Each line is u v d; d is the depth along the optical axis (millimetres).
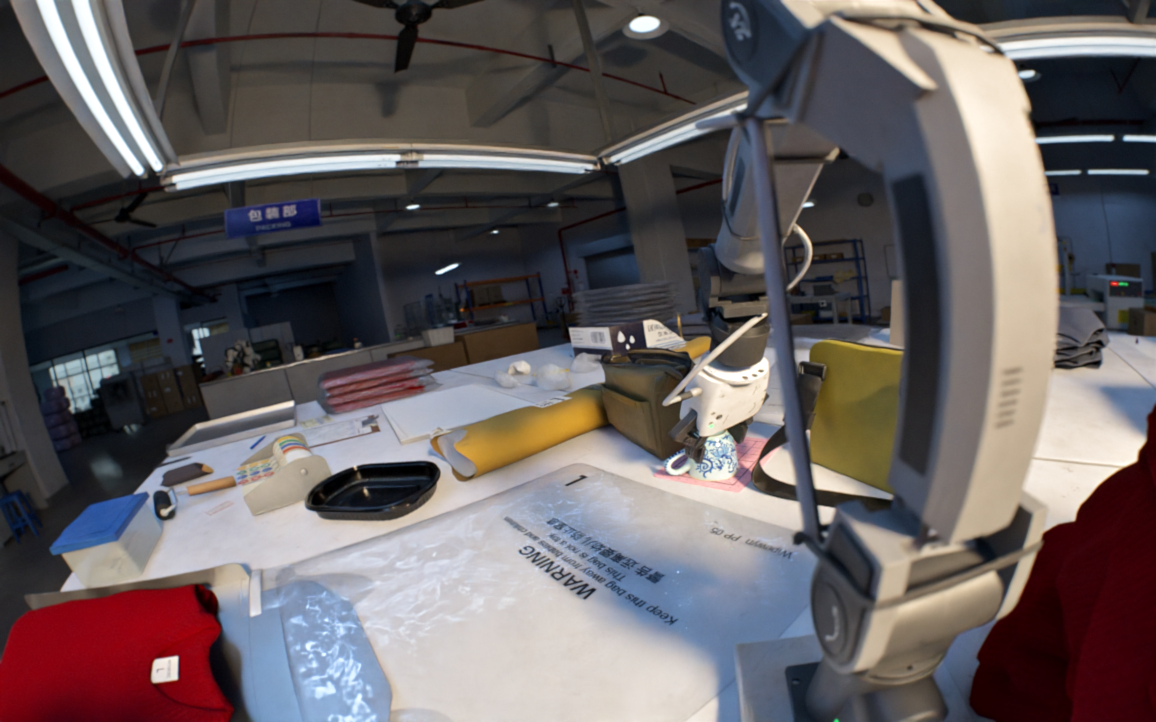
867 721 94
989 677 111
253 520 509
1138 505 71
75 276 4804
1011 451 81
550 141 5475
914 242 92
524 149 1629
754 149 137
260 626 260
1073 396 450
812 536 151
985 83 55
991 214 67
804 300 4998
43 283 4165
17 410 1631
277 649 232
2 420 1425
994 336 75
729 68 4540
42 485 1751
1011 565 91
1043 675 72
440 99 4396
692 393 435
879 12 59
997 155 62
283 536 463
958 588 99
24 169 1271
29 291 3883
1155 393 307
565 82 4811
